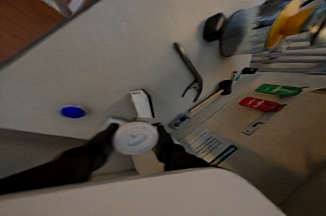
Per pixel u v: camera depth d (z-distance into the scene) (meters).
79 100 0.189
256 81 0.457
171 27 0.192
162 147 0.073
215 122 0.420
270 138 0.298
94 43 0.152
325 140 0.245
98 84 0.189
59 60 0.144
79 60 0.155
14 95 0.143
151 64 0.217
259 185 0.248
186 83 0.312
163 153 0.071
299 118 0.296
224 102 0.449
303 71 0.380
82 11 0.128
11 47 0.492
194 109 0.404
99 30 0.146
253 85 0.451
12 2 0.427
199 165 0.059
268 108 0.326
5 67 0.125
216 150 0.346
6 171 0.205
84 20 0.133
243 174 0.275
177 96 0.329
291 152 0.259
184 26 0.203
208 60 0.299
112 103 0.227
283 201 0.214
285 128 0.297
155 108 0.311
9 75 0.130
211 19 0.208
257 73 0.485
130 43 0.175
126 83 0.215
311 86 0.337
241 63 0.407
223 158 0.321
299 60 0.384
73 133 0.224
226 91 0.417
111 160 0.412
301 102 0.320
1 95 0.137
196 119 0.462
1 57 0.495
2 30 0.454
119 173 0.371
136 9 0.152
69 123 0.206
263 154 0.282
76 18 0.129
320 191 0.174
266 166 0.264
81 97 0.188
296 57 0.439
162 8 0.167
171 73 0.259
